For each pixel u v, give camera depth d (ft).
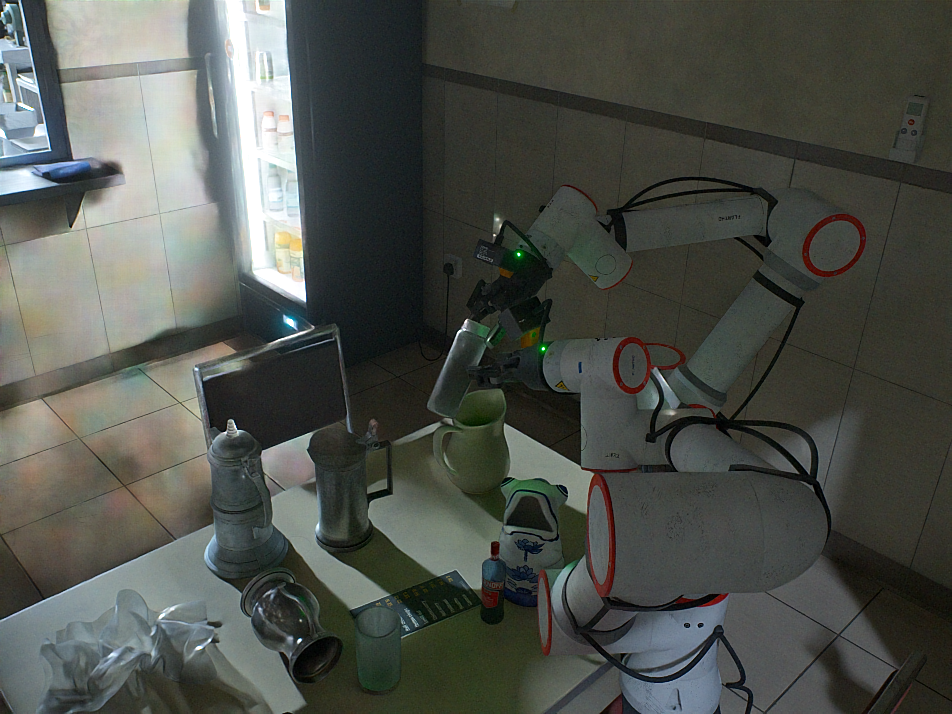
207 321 12.824
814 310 8.327
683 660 3.924
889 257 7.648
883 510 8.425
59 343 11.401
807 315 8.397
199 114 11.624
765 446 9.211
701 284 9.192
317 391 7.055
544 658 4.500
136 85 10.922
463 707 4.210
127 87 10.855
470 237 11.707
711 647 3.935
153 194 11.573
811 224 4.930
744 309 5.223
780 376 8.821
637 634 3.831
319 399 7.084
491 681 4.357
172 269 12.144
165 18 10.879
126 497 9.618
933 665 7.751
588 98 9.551
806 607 8.361
